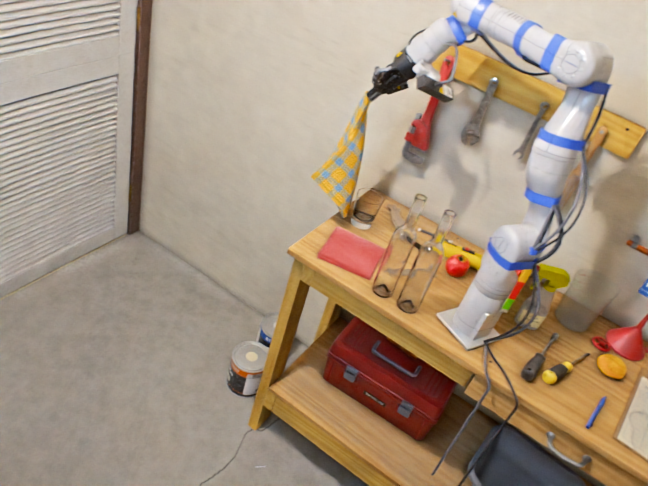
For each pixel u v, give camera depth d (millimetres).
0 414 1957
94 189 2472
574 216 1663
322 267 1590
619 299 1693
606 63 1148
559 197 1283
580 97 1221
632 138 1479
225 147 2291
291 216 2256
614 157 1539
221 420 2151
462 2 1316
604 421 1407
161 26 2205
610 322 1722
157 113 2419
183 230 2654
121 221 2709
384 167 1933
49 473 1849
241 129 2206
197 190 2488
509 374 1451
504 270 1358
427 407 1866
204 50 2141
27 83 1921
